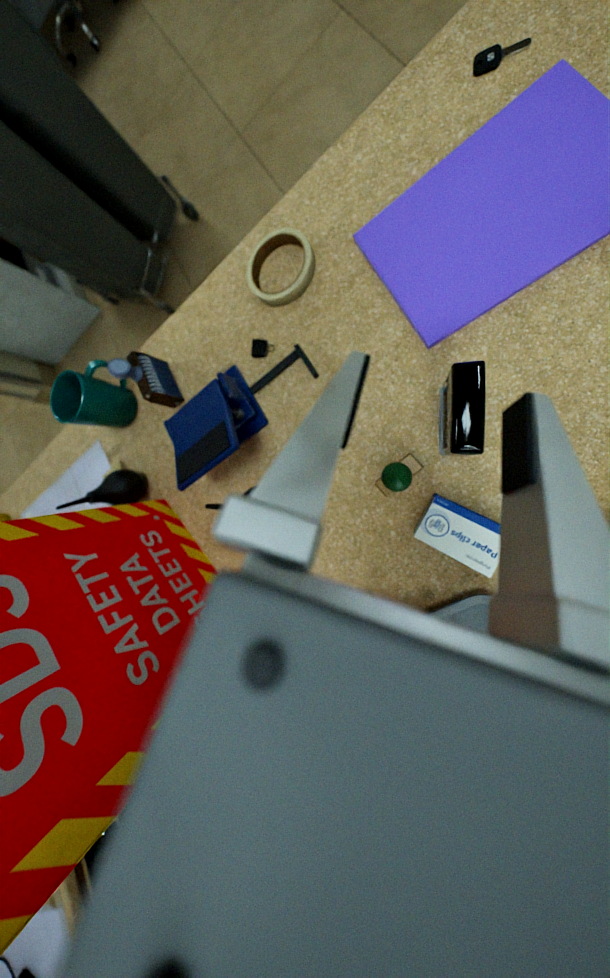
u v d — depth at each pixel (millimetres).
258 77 1350
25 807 169
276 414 389
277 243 388
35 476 604
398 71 1101
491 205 290
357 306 350
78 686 225
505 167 286
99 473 524
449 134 316
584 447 264
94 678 235
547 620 63
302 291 374
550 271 277
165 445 465
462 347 305
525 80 291
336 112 1194
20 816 166
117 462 508
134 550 351
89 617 265
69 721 207
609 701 56
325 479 76
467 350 303
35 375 1775
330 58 1212
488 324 297
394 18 1113
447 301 303
